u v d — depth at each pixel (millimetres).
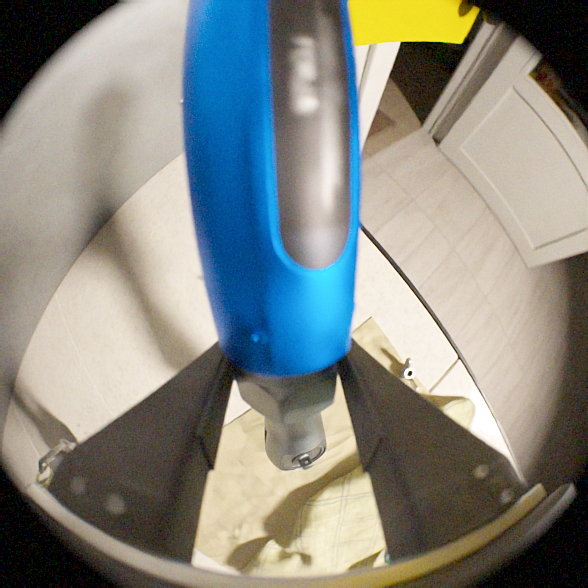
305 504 161
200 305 190
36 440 160
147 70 96
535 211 757
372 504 162
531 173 648
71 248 176
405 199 1035
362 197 1031
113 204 188
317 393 74
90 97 79
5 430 151
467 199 1047
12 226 88
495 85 470
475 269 1002
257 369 60
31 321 169
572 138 300
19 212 89
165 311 190
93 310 188
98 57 55
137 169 179
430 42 1288
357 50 206
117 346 185
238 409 181
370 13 60
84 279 192
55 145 85
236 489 170
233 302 51
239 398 182
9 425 155
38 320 181
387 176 1048
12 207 79
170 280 193
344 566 149
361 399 62
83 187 140
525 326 971
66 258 177
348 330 60
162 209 200
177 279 193
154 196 202
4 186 60
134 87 102
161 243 196
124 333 187
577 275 1023
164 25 66
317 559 138
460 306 980
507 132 621
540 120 407
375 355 187
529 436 884
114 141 132
